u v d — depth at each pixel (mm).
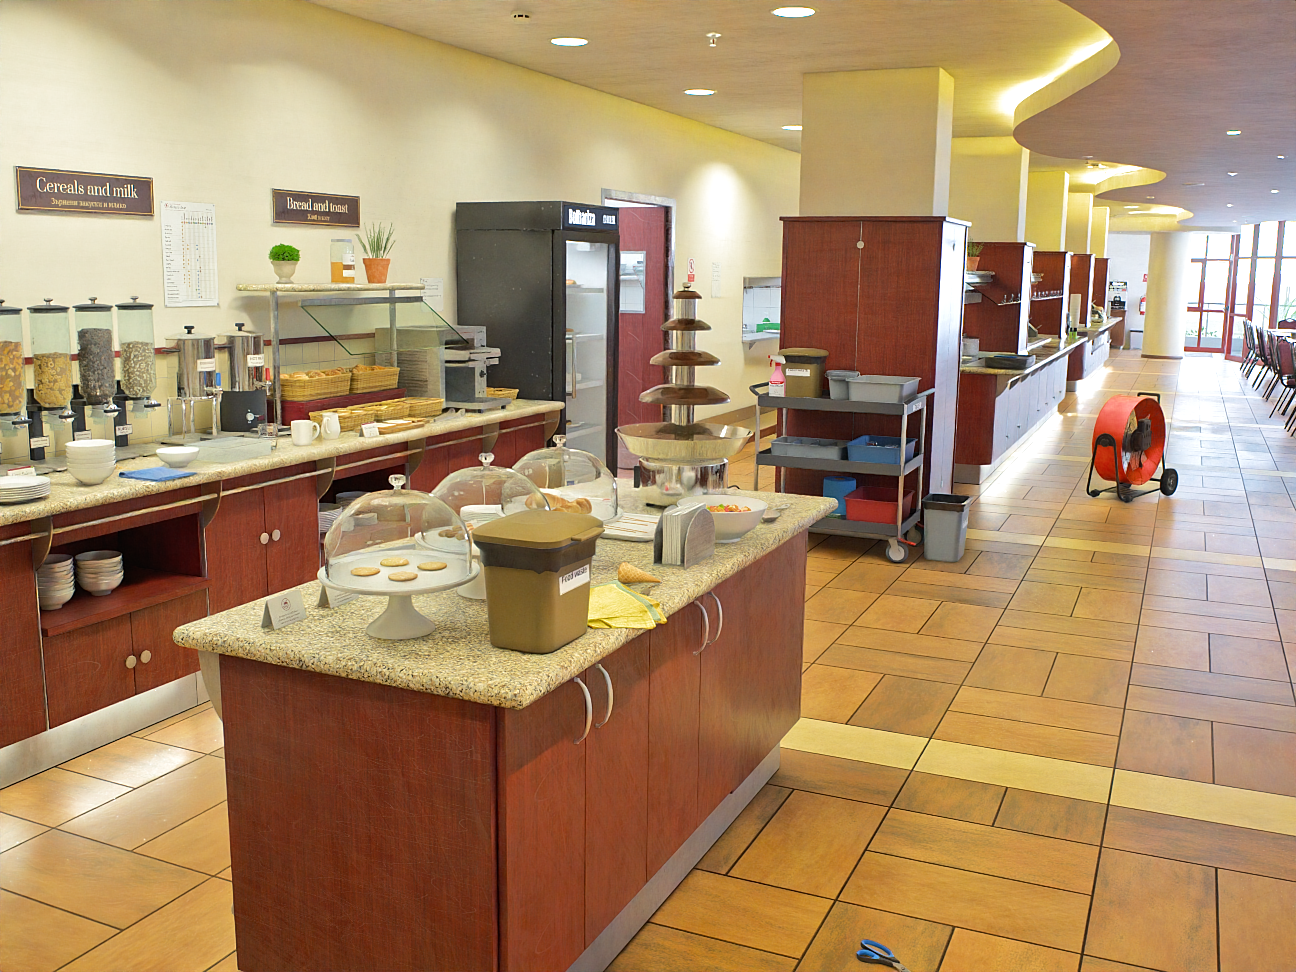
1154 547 7202
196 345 4629
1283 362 13956
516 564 2172
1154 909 3055
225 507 4327
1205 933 2940
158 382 4780
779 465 6891
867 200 7140
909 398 6787
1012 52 6372
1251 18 4461
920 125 6948
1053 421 13423
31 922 2912
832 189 7216
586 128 7912
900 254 7042
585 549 2261
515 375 6555
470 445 5792
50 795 3621
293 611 2380
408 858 2218
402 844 2219
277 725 2303
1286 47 4995
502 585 2202
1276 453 11195
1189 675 4879
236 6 4990
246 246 5173
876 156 7079
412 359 5869
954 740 4175
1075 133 8239
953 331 7512
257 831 2369
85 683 3815
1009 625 5559
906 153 7005
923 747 4111
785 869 3255
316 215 5550
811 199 7278
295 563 4701
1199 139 8399
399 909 2246
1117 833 3479
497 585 2207
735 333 10809
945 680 4794
